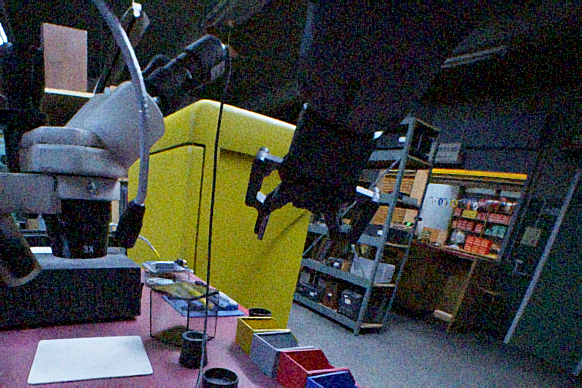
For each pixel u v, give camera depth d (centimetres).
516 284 354.8
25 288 46.9
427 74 18.4
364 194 30.8
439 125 381.7
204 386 39.4
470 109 355.9
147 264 90.4
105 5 17.5
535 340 344.9
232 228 114.0
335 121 22.5
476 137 344.3
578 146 253.7
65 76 141.9
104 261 55.0
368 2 13.0
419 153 244.6
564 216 295.6
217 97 578.7
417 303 418.1
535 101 292.0
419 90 19.6
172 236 113.0
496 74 300.2
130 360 43.6
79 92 143.8
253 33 325.7
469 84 339.9
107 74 298.4
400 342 317.4
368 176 525.6
